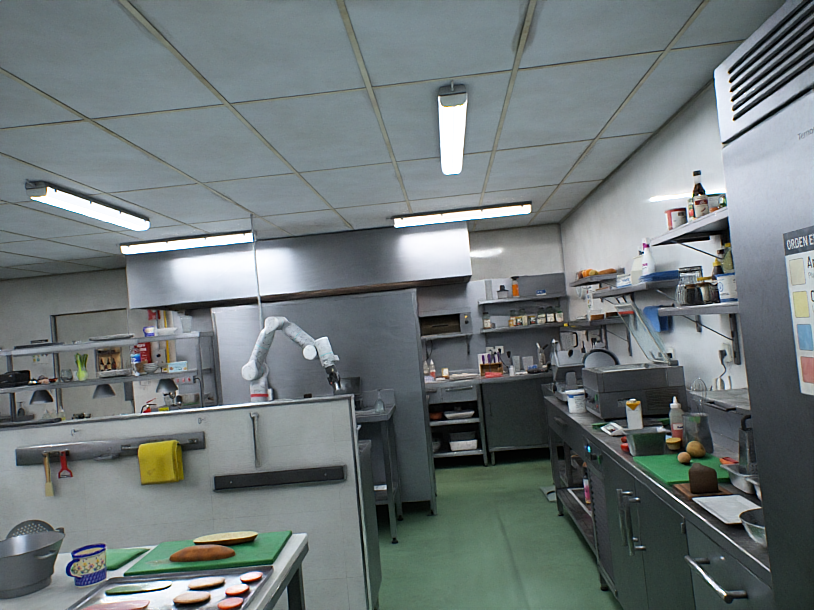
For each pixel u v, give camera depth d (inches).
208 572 65.13
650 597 95.61
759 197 50.20
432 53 96.33
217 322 204.19
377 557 132.30
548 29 92.17
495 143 147.61
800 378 46.79
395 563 160.70
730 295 102.09
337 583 115.04
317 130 126.87
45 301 300.73
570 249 266.97
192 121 115.64
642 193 167.29
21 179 142.54
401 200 203.14
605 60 105.62
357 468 116.38
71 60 88.36
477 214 226.83
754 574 59.88
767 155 48.46
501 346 284.00
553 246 285.41
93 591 63.09
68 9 75.65
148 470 114.07
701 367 139.12
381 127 128.21
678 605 82.87
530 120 133.50
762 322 51.60
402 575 152.52
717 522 69.22
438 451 263.62
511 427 257.32
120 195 164.20
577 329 225.65
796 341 46.81
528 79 110.53
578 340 268.62
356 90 107.70
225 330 203.95
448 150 137.42
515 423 257.25
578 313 263.22
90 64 90.00
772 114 48.42
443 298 288.07
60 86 96.34
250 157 141.03
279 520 116.05
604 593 133.14
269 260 253.90
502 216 253.43
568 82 113.86
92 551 68.44
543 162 170.95
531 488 218.67
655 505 88.19
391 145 141.82
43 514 119.05
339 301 201.70
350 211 213.39
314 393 201.47
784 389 49.27
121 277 298.58
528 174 183.51
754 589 60.07
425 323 286.75
